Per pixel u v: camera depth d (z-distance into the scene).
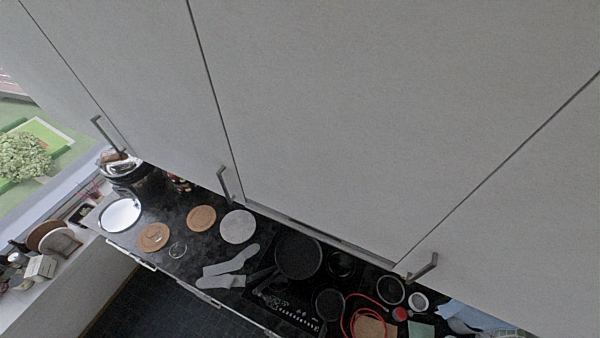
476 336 1.315
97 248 1.902
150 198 1.789
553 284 0.598
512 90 0.345
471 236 0.598
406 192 0.586
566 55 0.296
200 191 1.827
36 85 1.093
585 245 0.478
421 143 0.471
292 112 0.555
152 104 0.788
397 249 0.796
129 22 0.566
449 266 0.735
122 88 0.795
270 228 1.665
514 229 0.525
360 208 0.717
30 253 1.690
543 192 0.435
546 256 0.542
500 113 0.374
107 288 2.128
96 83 0.845
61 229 1.701
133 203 1.762
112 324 2.114
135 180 1.614
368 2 0.343
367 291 1.447
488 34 0.313
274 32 0.434
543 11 0.278
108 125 1.074
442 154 0.469
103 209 1.720
